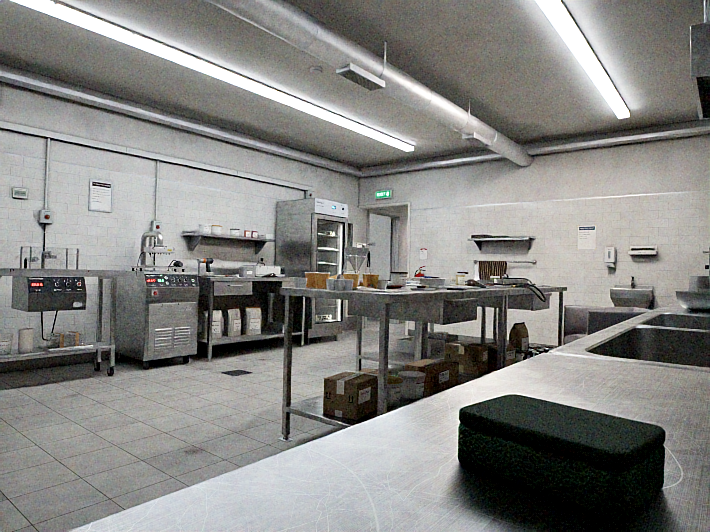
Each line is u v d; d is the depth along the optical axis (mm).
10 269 3662
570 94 4660
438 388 3216
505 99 4856
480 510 224
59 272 3940
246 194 6394
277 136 6458
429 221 7399
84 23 3351
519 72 4189
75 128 4718
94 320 4879
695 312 1564
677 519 216
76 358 4743
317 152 7294
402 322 9392
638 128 5638
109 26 3452
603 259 5840
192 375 4407
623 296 5424
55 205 4581
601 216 5867
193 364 4904
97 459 2434
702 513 222
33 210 4433
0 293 4232
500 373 537
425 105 4280
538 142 6384
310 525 207
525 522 213
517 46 3707
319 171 7514
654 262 5495
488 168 6822
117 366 4692
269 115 5573
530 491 244
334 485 247
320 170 7531
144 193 5285
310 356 5543
